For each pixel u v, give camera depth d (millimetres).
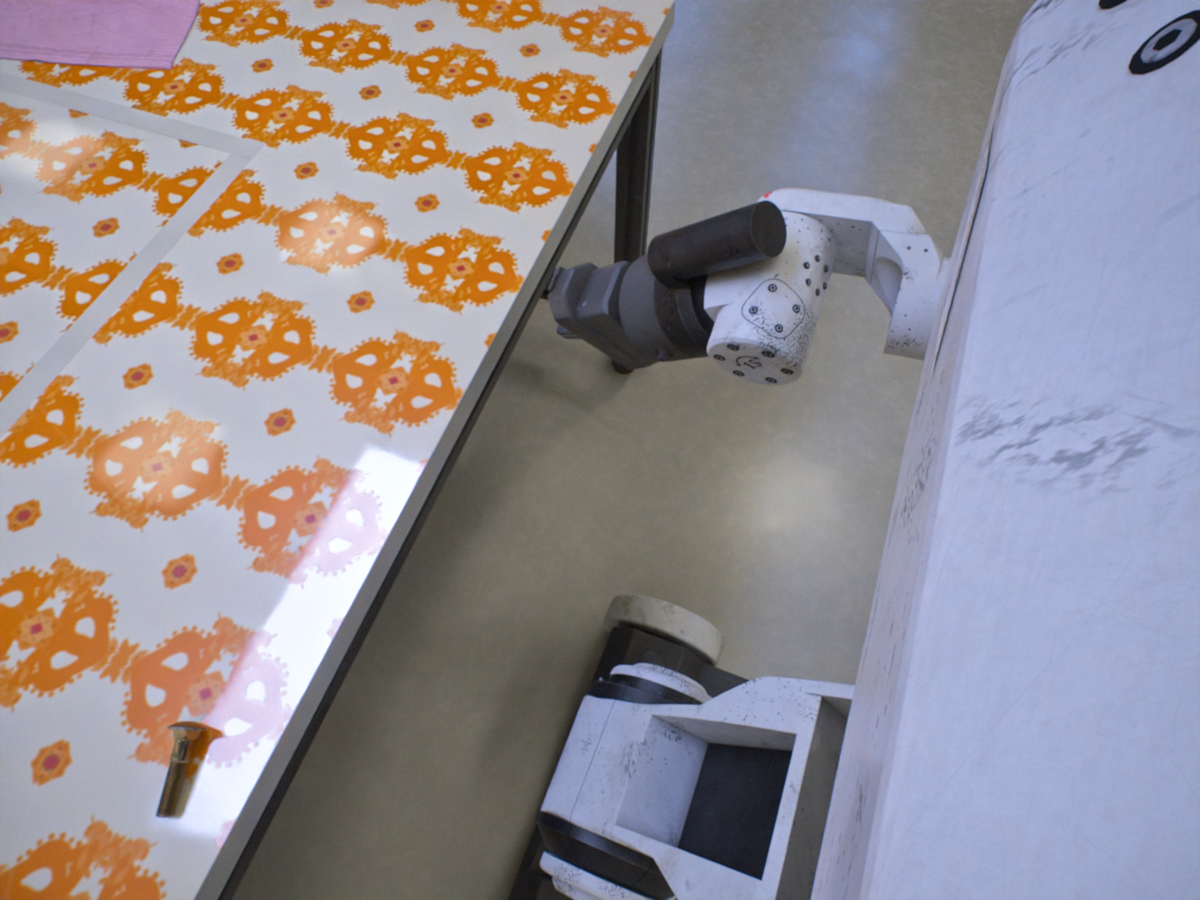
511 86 803
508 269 671
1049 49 102
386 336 628
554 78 812
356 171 729
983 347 79
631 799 533
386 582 587
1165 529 52
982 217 95
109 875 428
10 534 530
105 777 453
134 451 566
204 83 790
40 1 847
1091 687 50
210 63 807
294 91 787
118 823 441
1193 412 55
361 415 589
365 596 531
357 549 532
